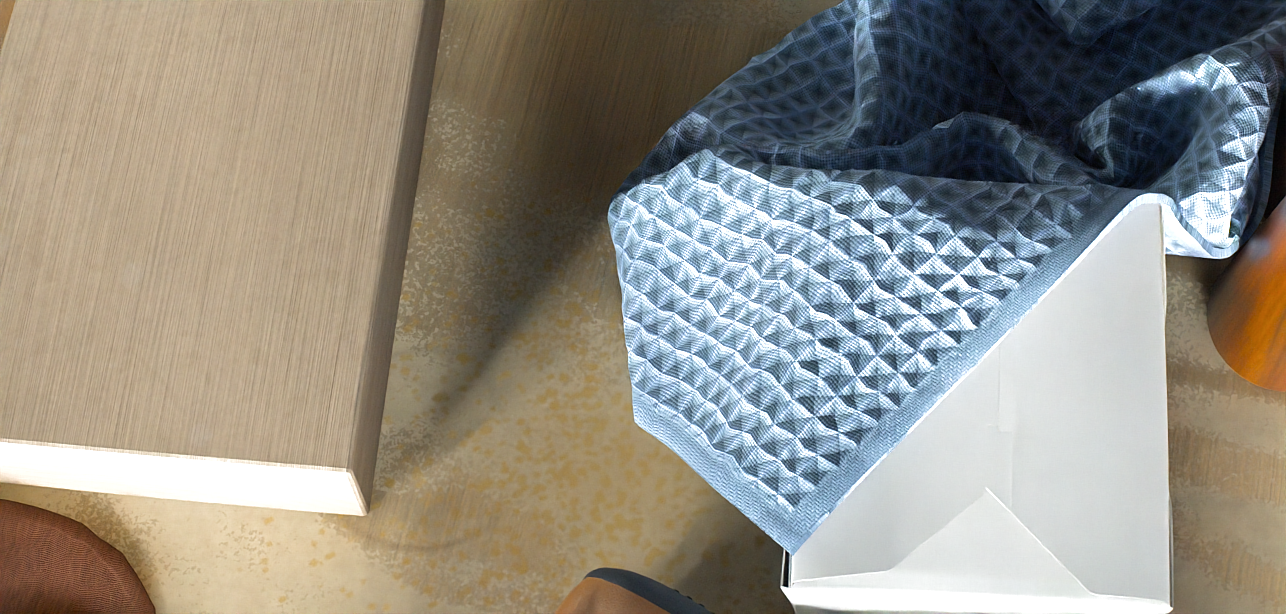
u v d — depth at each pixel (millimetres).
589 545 608
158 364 596
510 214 658
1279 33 615
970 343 555
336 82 638
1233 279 613
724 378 582
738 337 585
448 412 628
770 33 688
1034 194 580
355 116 632
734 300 593
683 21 690
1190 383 627
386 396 631
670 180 616
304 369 594
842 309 563
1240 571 598
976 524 539
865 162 614
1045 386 553
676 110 675
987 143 629
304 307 603
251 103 635
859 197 577
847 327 560
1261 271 591
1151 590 530
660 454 620
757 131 643
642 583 548
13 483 618
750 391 569
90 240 615
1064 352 558
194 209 619
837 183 583
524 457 621
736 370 579
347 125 631
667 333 608
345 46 644
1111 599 530
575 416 626
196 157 627
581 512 613
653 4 694
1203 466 614
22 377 595
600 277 648
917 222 572
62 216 619
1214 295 631
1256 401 623
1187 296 640
